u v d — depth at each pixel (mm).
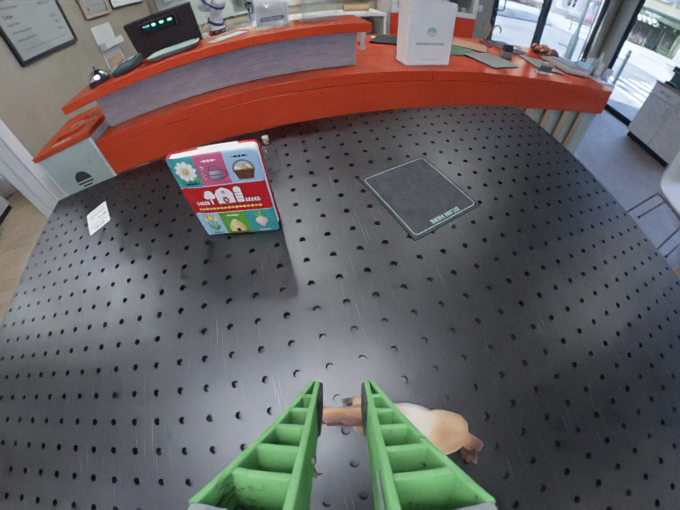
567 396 315
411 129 756
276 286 470
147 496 251
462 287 451
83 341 398
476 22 2326
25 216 1952
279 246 536
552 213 546
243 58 756
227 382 371
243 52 739
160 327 424
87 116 795
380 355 392
